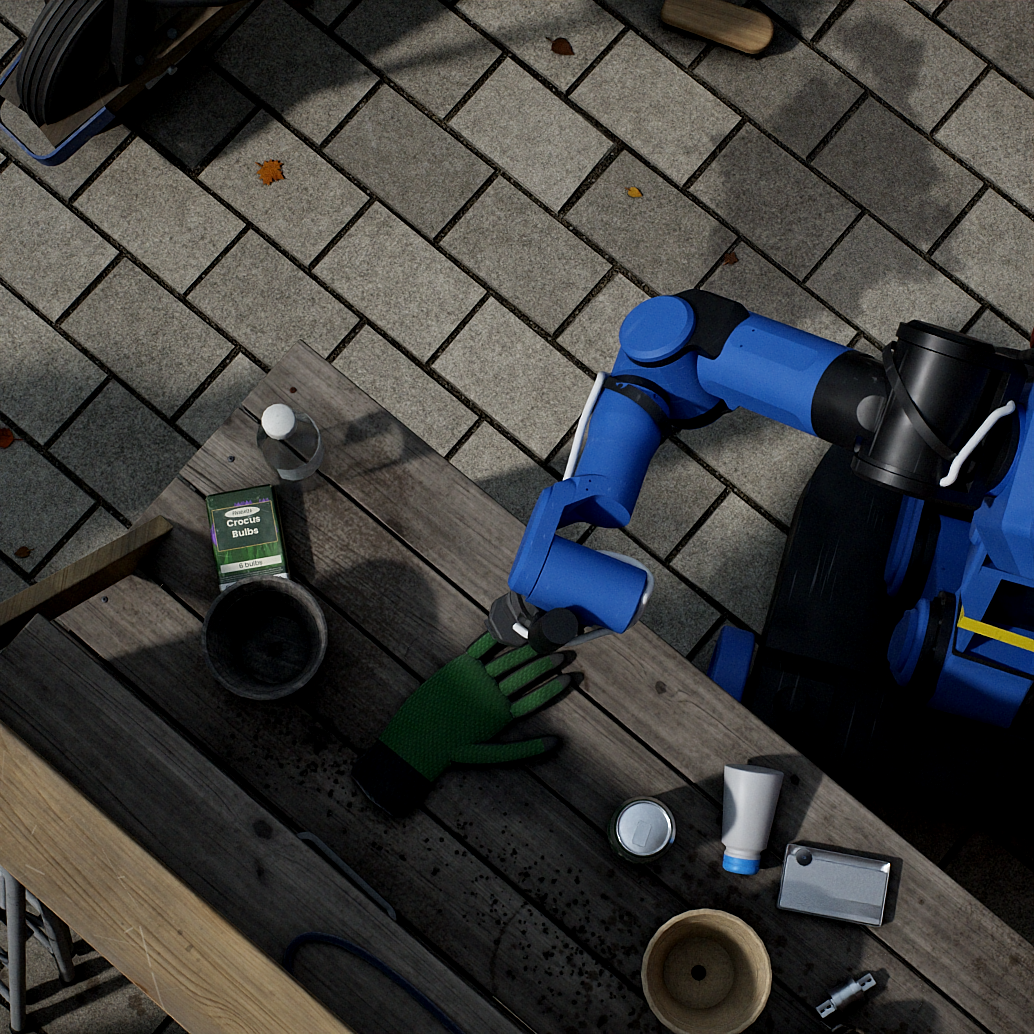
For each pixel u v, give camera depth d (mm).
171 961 1841
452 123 3341
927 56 3360
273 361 3266
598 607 1975
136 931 1846
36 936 2930
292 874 1974
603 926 2210
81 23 2972
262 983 1838
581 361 3270
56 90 3044
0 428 3244
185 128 3342
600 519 2051
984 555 2328
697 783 2239
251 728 2250
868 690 2976
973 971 2201
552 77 3355
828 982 2199
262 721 2252
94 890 1853
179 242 3305
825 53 3365
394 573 2282
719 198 3319
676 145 3333
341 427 2313
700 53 3366
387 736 2233
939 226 3308
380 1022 1948
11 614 2047
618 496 2013
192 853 1978
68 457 3239
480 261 3297
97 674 2010
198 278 3297
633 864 2223
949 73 3355
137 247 3303
